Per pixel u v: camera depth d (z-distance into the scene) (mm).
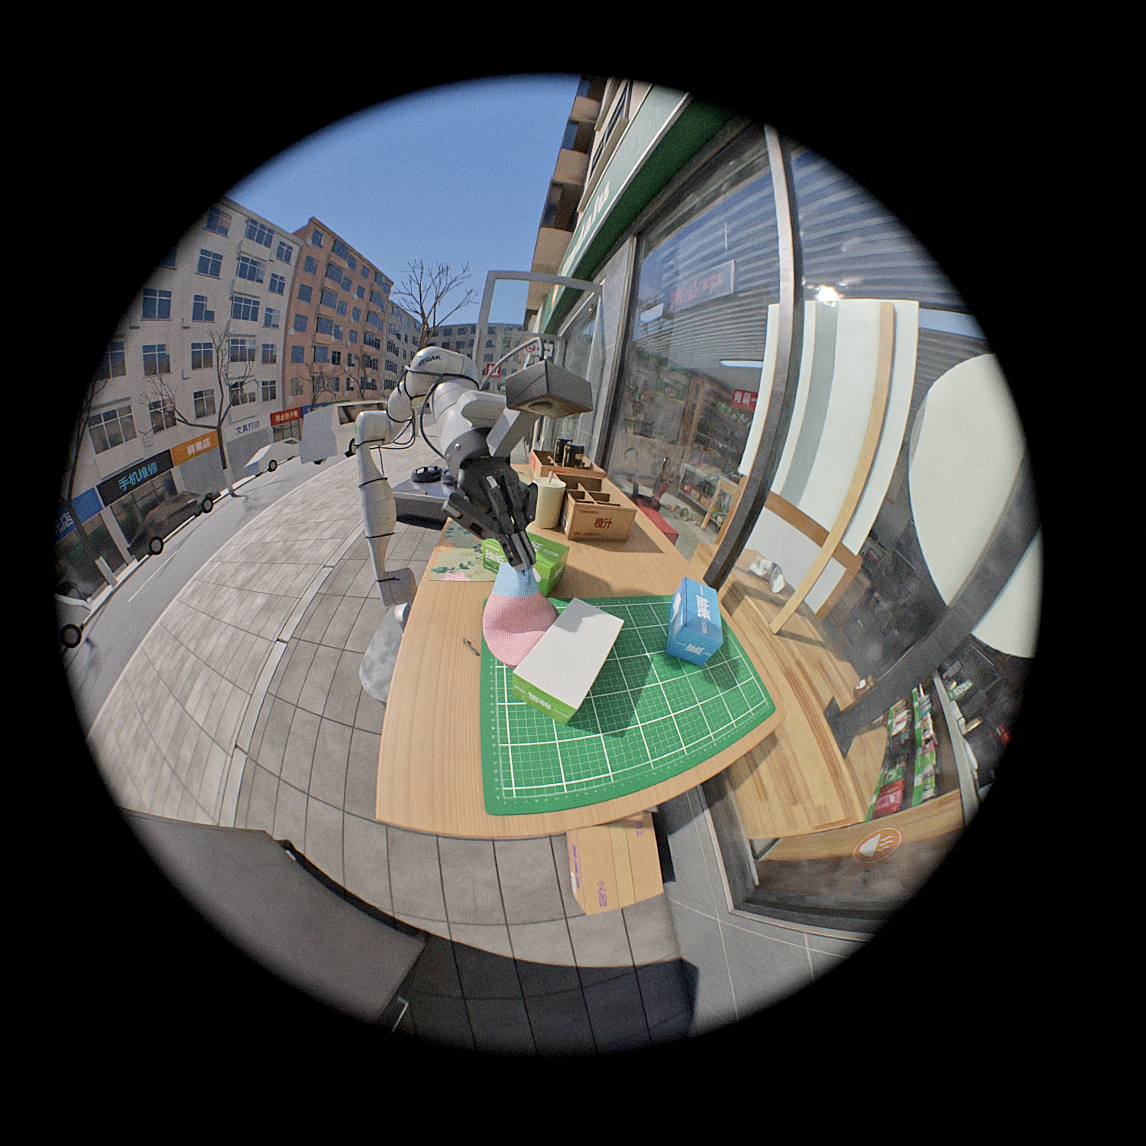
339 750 490
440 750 177
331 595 1123
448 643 290
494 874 277
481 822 122
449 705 222
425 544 1711
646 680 275
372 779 460
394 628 756
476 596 366
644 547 564
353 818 285
